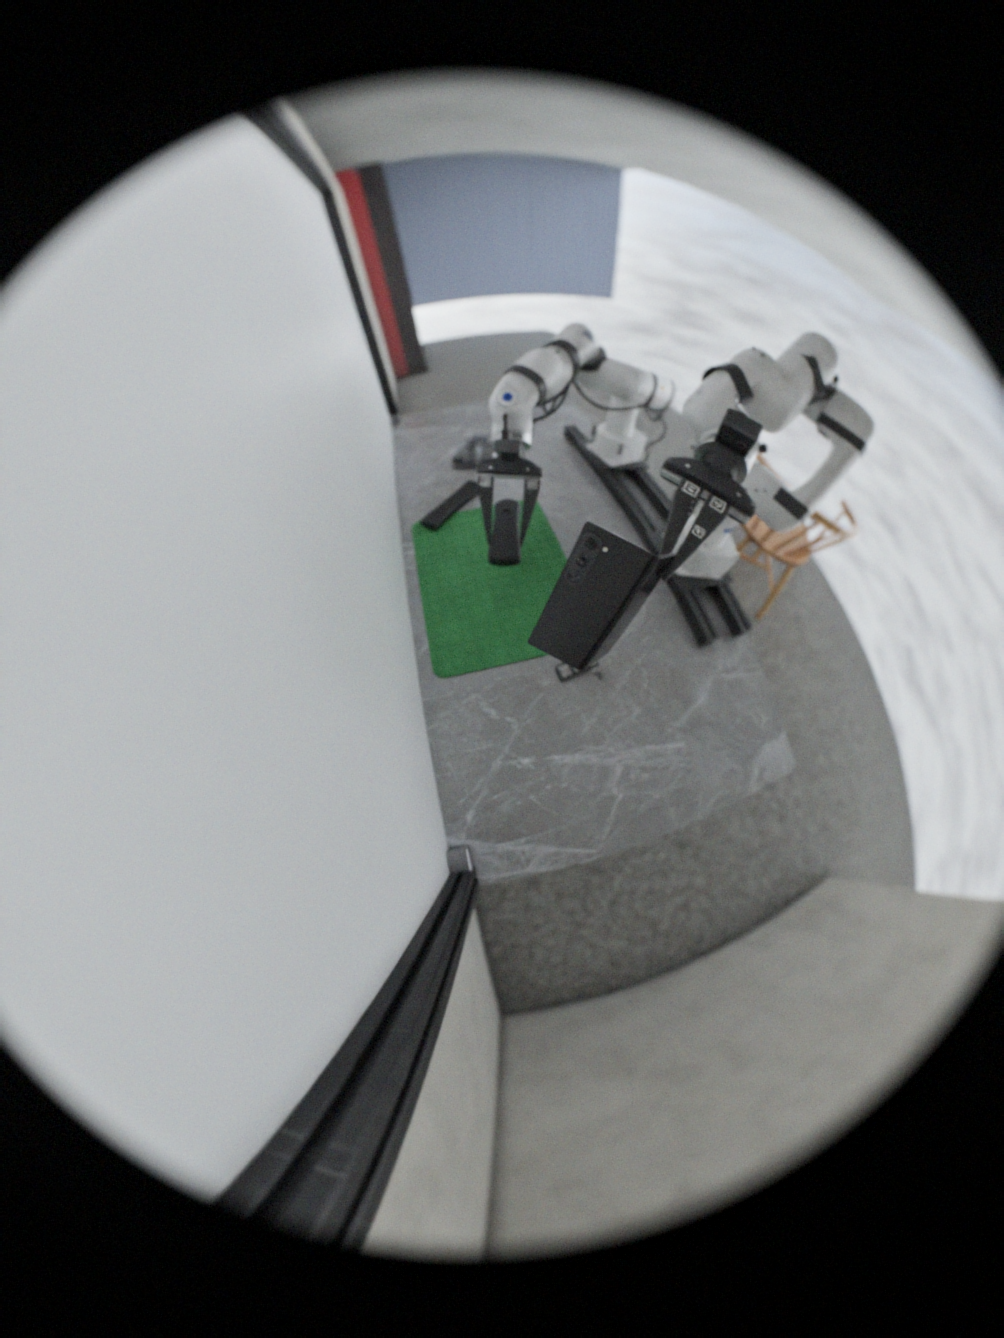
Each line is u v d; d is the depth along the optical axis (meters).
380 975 0.158
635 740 0.519
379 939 0.181
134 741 0.070
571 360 0.385
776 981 0.464
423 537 0.741
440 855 0.425
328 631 0.257
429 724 0.572
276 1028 0.065
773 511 0.333
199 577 0.115
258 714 0.145
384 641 0.429
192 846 0.080
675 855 1.057
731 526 0.450
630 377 0.393
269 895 0.107
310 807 0.168
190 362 0.086
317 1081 0.057
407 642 0.582
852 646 1.233
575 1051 0.562
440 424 0.977
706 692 0.531
